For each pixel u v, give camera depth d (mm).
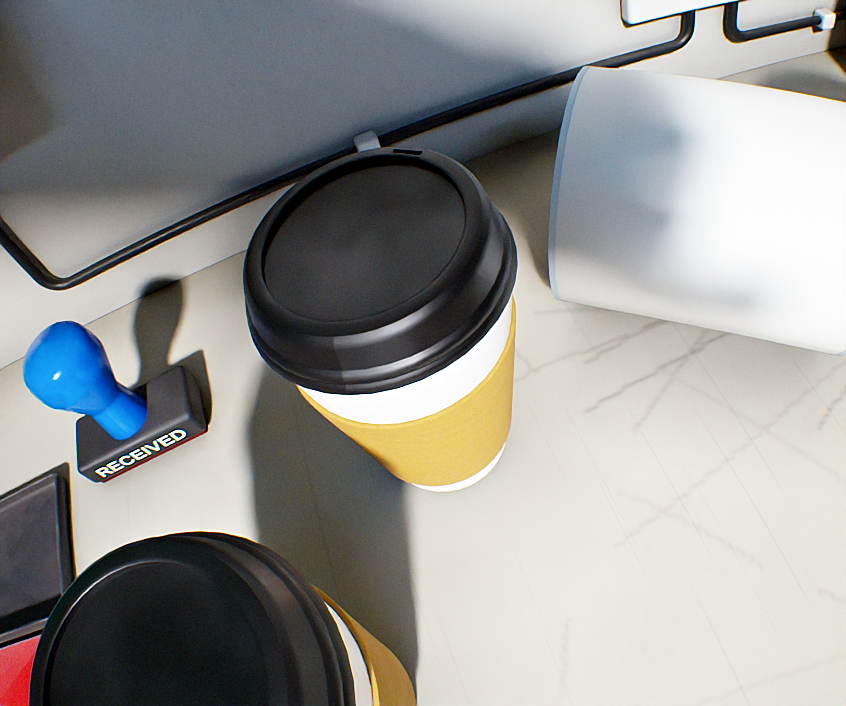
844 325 152
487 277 118
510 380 159
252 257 130
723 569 164
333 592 189
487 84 267
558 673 159
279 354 123
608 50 269
